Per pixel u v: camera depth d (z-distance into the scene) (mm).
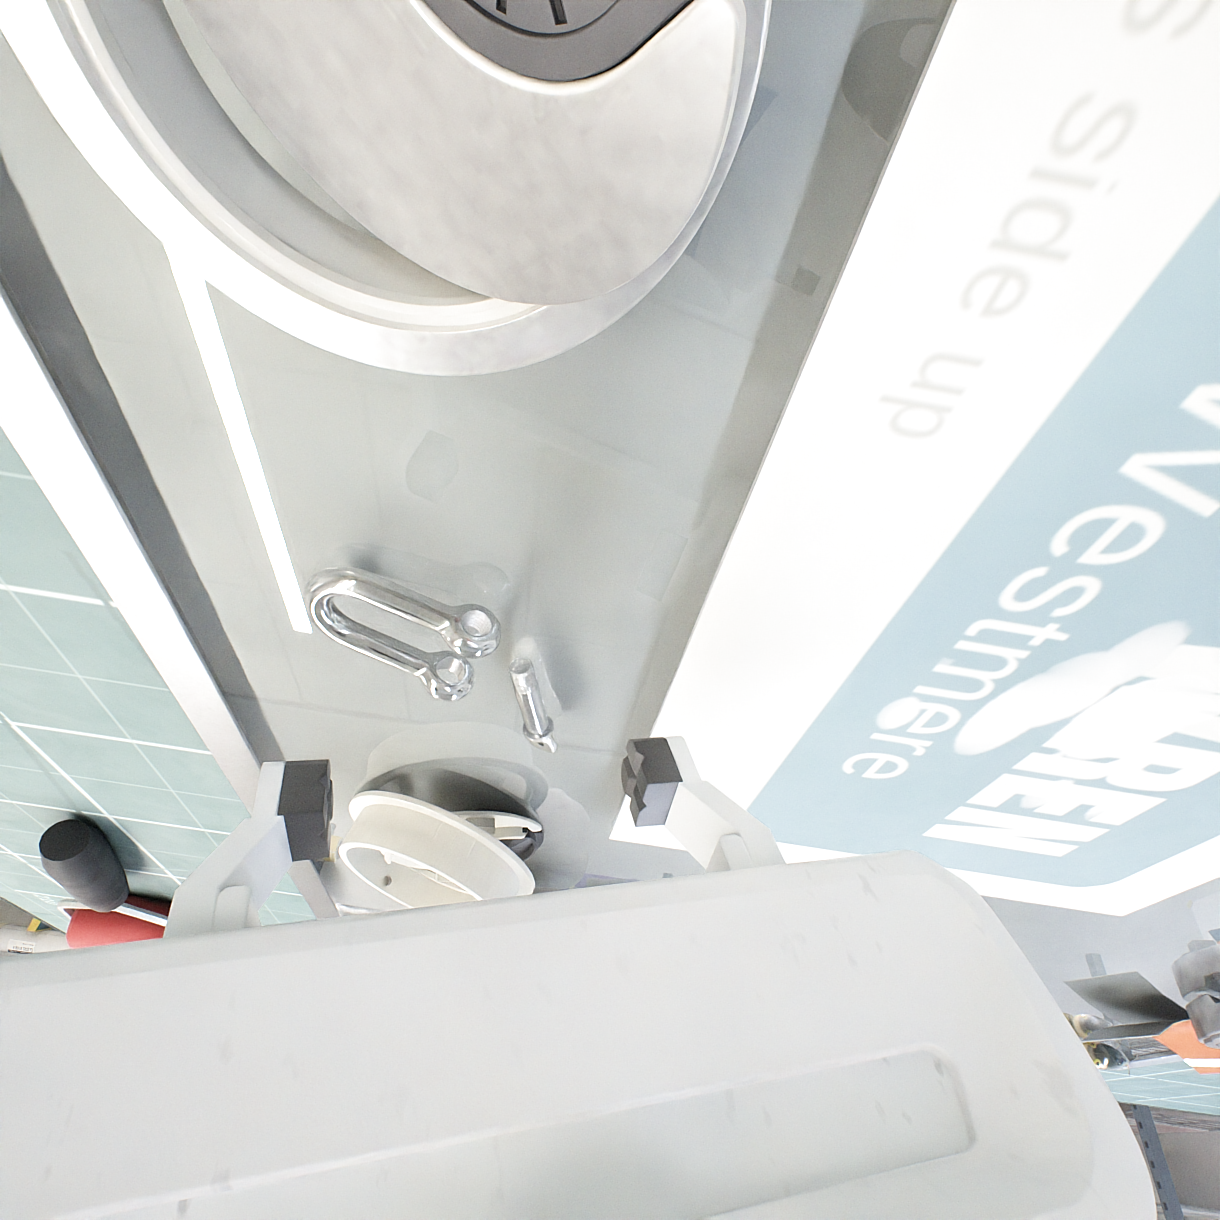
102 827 388
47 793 355
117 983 114
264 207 110
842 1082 120
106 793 346
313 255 113
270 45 88
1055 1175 106
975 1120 116
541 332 109
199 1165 98
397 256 121
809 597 178
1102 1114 113
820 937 138
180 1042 109
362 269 116
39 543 197
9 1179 94
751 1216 102
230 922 132
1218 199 102
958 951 139
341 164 99
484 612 195
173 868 436
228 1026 111
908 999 131
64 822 369
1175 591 163
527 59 74
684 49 65
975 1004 131
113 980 114
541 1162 105
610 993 124
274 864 155
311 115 94
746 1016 124
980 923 142
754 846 162
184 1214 96
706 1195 105
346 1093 107
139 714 275
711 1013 124
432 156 90
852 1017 126
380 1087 108
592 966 127
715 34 63
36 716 286
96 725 286
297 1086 107
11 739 306
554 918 133
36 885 506
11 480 179
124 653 240
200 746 292
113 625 227
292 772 162
